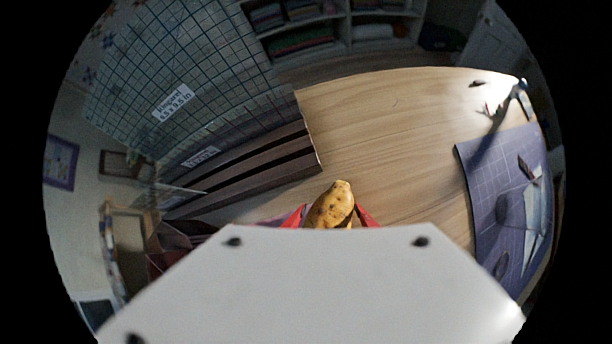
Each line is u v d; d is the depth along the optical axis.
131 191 1.258
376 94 0.229
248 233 0.068
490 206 0.154
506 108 0.154
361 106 0.231
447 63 1.044
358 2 0.706
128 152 1.025
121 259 0.845
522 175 0.127
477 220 0.160
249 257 0.050
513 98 0.129
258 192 0.229
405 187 0.201
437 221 0.182
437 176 0.192
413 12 0.709
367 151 0.219
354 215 0.210
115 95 0.081
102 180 0.829
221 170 0.232
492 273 0.126
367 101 0.230
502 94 0.158
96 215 0.672
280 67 1.301
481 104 0.179
